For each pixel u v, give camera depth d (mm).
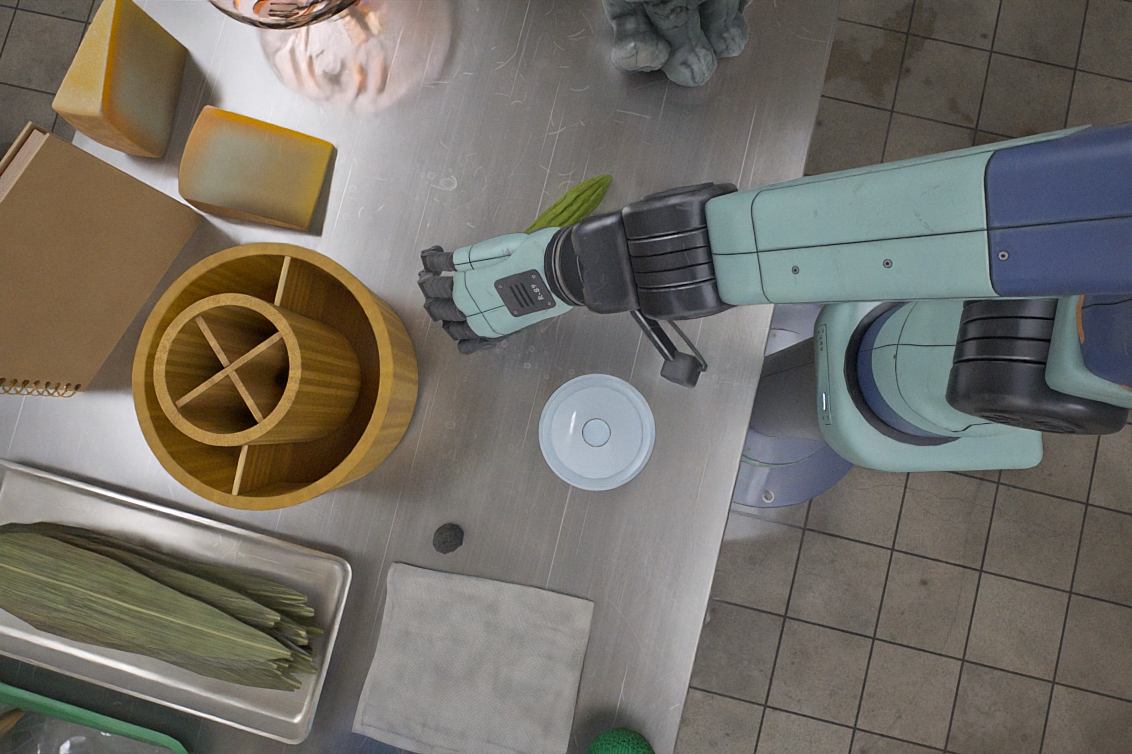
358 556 666
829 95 1532
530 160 695
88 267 604
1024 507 1439
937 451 684
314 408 558
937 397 566
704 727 1423
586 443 587
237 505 561
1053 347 424
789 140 687
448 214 693
